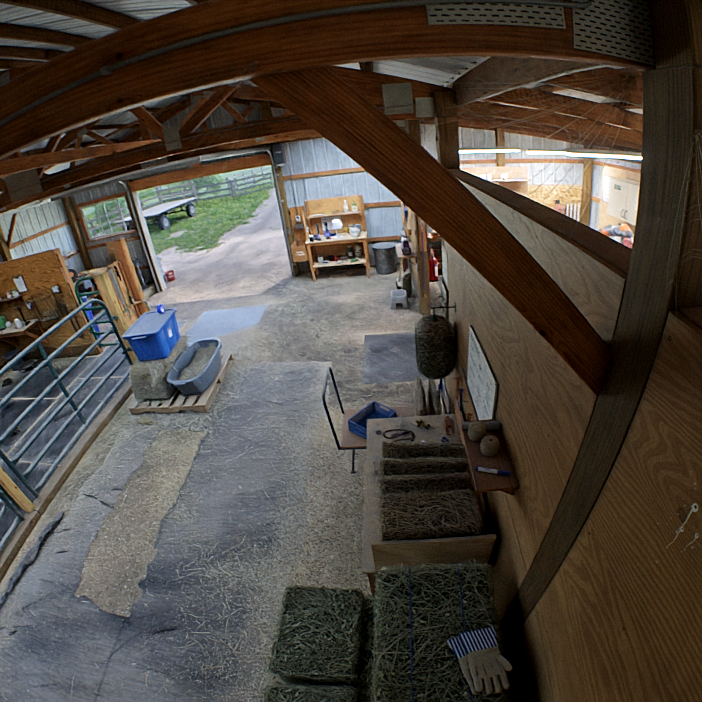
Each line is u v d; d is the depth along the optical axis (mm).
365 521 2108
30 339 5928
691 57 329
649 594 523
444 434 2661
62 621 2091
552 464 1077
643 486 603
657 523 544
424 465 2037
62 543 2766
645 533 577
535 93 2245
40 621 2054
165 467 3611
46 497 3152
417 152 568
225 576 2535
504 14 411
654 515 557
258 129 2622
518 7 402
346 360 5037
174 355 4541
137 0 1209
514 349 1427
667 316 538
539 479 1188
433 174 585
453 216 619
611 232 4614
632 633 542
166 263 10877
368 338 5484
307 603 1549
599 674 615
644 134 501
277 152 6717
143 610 2261
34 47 1902
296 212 7612
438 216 621
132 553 2715
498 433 1675
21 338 5931
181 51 459
